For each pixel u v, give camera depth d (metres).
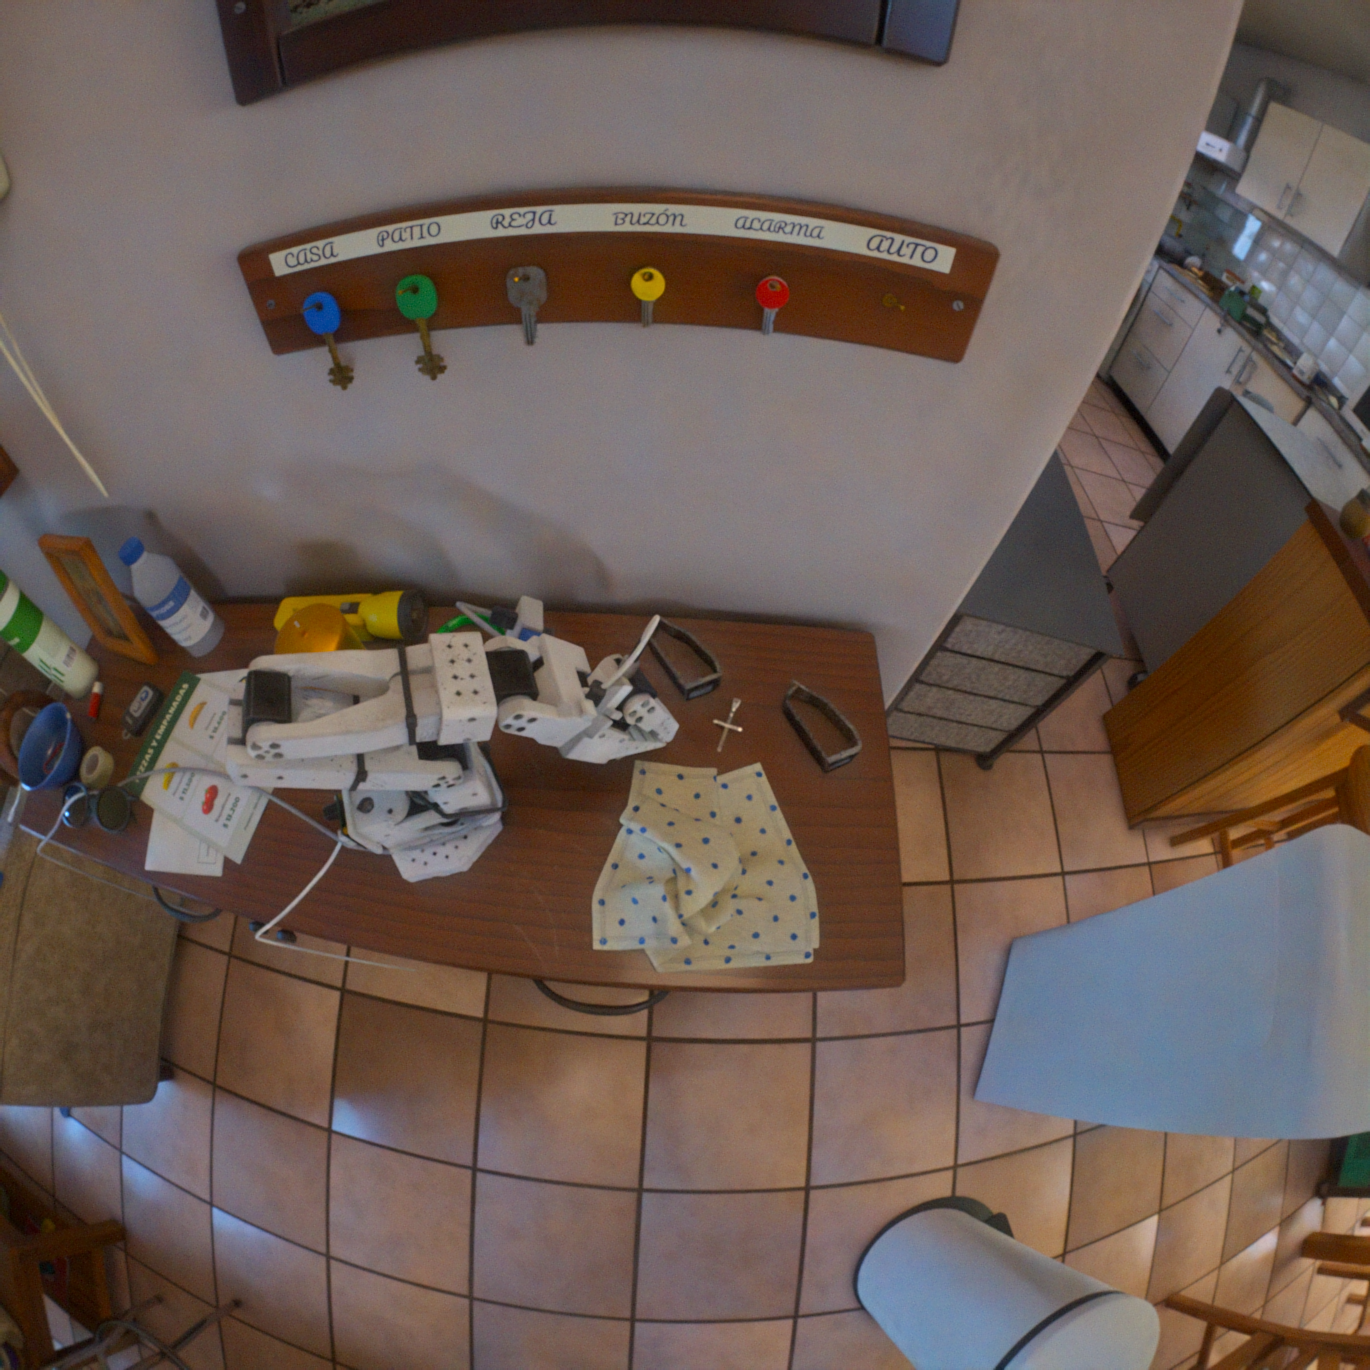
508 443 0.401
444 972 1.078
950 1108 0.941
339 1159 0.833
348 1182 0.808
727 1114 0.956
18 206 0.133
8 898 0.509
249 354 0.309
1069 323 0.269
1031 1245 0.732
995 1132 0.900
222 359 0.308
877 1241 0.778
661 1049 1.024
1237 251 1.569
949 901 1.181
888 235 0.237
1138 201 0.184
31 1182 0.519
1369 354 0.978
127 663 0.510
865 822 0.461
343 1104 0.902
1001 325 0.284
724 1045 1.031
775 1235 0.812
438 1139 0.891
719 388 0.356
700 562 0.510
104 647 0.507
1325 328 1.187
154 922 0.873
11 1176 0.440
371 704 0.271
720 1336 0.677
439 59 0.163
